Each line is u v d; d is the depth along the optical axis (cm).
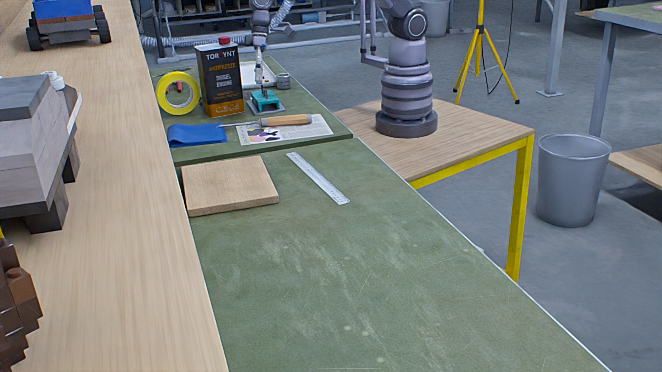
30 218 32.2
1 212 30.1
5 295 21.6
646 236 267.7
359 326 86.8
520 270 248.1
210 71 165.9
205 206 118.5
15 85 33.4
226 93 170.5
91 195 36.7
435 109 217.0
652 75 485.4
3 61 69.4
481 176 329.7
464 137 191.7
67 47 74.8
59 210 33.0
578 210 271.8
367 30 685.7
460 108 216.9
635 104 424.7
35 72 64.3
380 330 85.8
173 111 173.4
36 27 72.7
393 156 180.4
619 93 447.9
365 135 196.8
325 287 95.7
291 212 118.6
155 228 32.7
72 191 37.3
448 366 78.8
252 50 613.7
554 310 224.0
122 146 43.8
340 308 90.7
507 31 651.9
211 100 169.2
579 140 284.3
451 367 78.6
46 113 33.4
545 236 271.1
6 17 89.6
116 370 22.9
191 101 174.7
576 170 261.8
